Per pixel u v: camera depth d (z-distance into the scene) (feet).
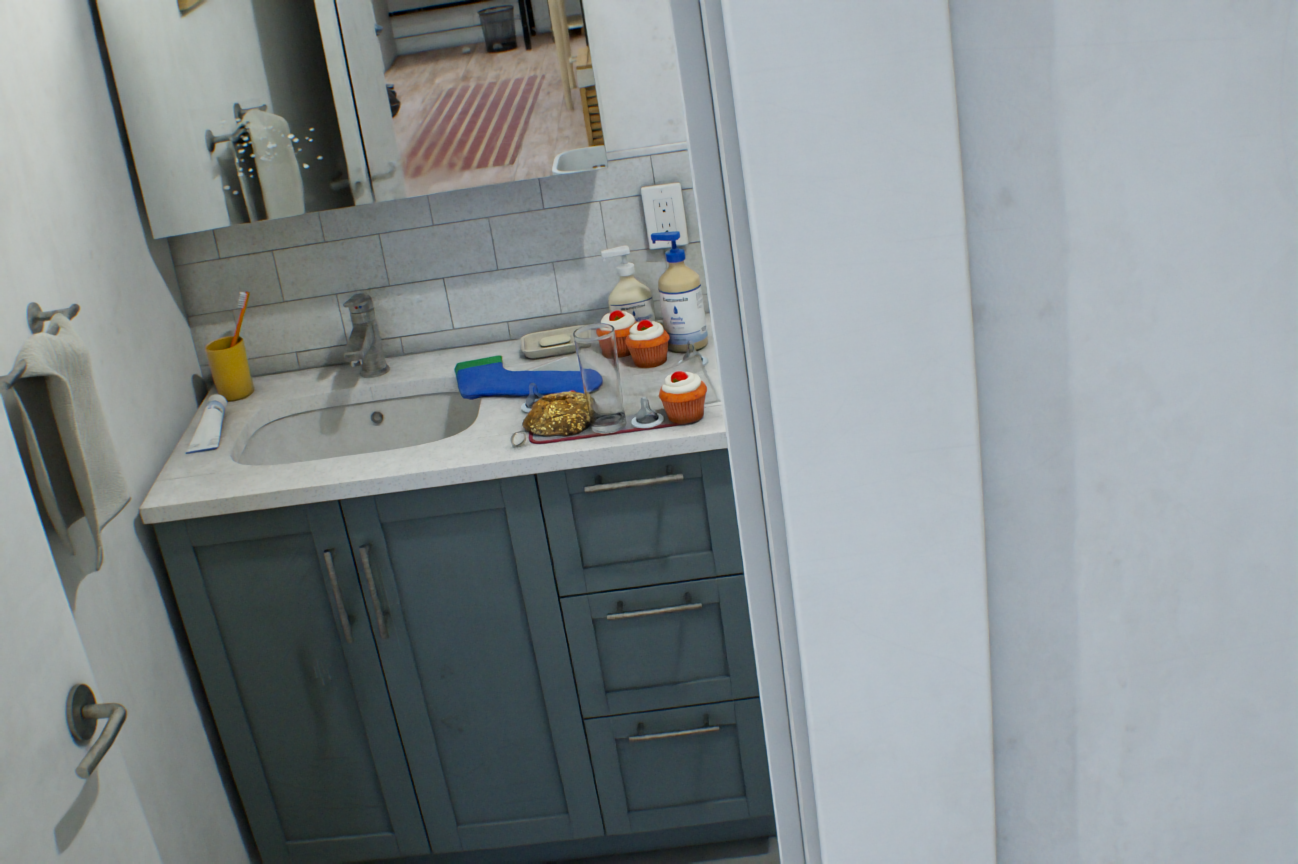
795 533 1.793
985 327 1.755
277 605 8.231
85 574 7.231
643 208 9.068
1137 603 1.905
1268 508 1.855
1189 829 2.056
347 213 9.047
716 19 1.612
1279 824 2.058
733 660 8.375
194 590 8.159
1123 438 1.813
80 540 7.231
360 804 8.770
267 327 9.322
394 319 9.316
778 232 1.649
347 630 8.100
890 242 1.655
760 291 1.678
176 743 8.092
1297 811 2.050
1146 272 1.730
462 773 8.685
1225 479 1.838
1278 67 1.635
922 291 1.677
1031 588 1.893
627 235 9.132
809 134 1.606
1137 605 1.907
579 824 8.810
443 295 9.261
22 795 5.023
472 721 8.542
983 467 1.825
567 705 8.475
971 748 1.921
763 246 1.655
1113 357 1.772
